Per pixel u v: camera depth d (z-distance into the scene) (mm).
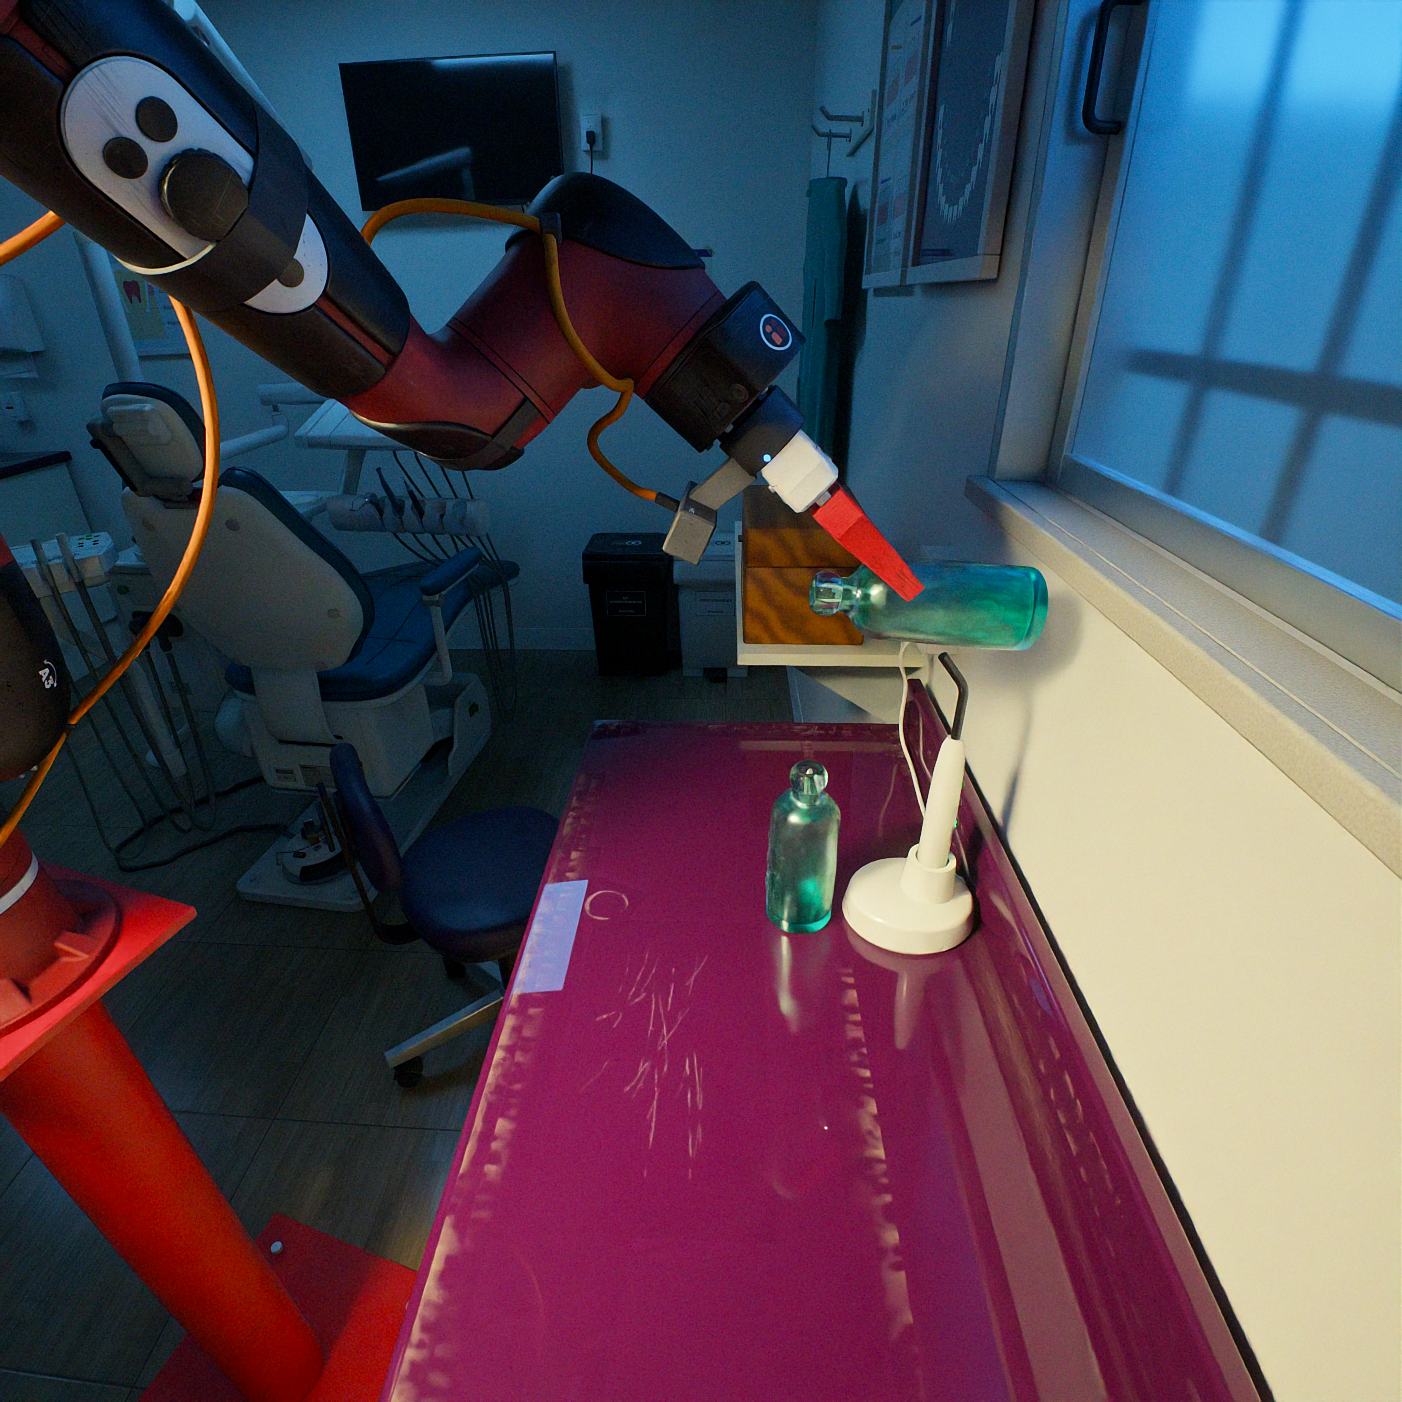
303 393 2554
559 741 2708
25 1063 632
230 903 1983
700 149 2475
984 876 679
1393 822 270
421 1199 1314
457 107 2373
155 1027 1631
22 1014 578
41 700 428
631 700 2976
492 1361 402
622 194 432
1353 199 372
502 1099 545
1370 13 352
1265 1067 360
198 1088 1502
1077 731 574
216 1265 855
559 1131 523
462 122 2393
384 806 2310
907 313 1131
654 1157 506
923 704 925
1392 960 289
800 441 474
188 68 259
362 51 2369
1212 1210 394
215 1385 1051
